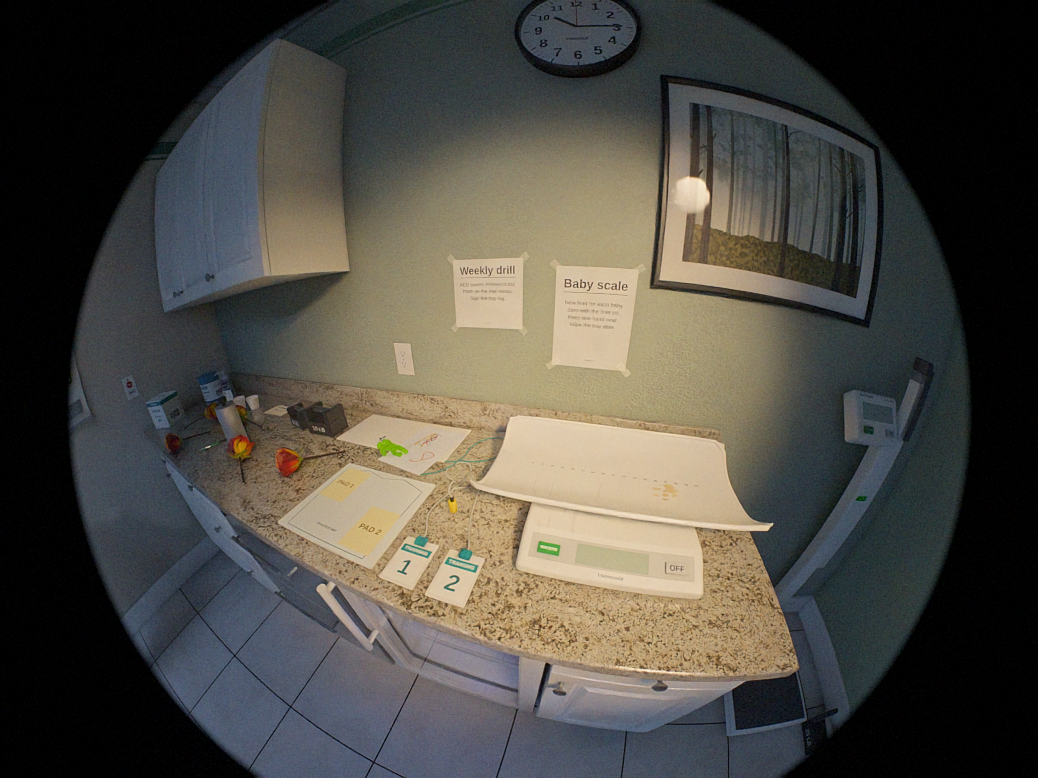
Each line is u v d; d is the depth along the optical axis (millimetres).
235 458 703
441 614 402
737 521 455
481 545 534
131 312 691
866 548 697
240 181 479
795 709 529
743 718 588
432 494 665
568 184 613
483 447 862
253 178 468
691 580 408
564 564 458
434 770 572
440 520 591
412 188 703
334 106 576
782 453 737
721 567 460
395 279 841
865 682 380
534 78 500
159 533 880
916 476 516
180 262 677
